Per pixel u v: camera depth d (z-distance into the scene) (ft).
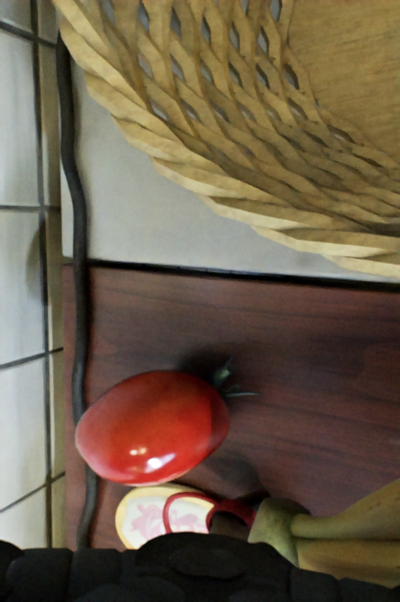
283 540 0.618
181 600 0.229
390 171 0.615
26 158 0.928
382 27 0.631
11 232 0.922
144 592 0.231
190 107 0.559
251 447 0.838
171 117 0.526
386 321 0.708
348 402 0.753
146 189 0.834
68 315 0.956
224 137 0.536
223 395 0.843
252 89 0.628
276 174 0.531
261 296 0.781
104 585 0.236
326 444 0.780
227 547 0.272
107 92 0.489
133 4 0.538
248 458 0.844
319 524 0.584
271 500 0.665
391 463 0.742
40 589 0.231
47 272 1.011
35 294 0.992
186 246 0.821
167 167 0.478
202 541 0.275
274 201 0.457
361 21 0.639
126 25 0.532
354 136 0.661
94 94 0.498
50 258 1.012
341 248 0.420
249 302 0.792
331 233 0.425
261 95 0.641
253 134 0.585
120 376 0.929
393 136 0.647
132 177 0.841
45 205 0.982
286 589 0.245
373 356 0.725
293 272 0.753
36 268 0.985
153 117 0.485
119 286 0.893
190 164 0.472
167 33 0.569
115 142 0.843
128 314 0.896
